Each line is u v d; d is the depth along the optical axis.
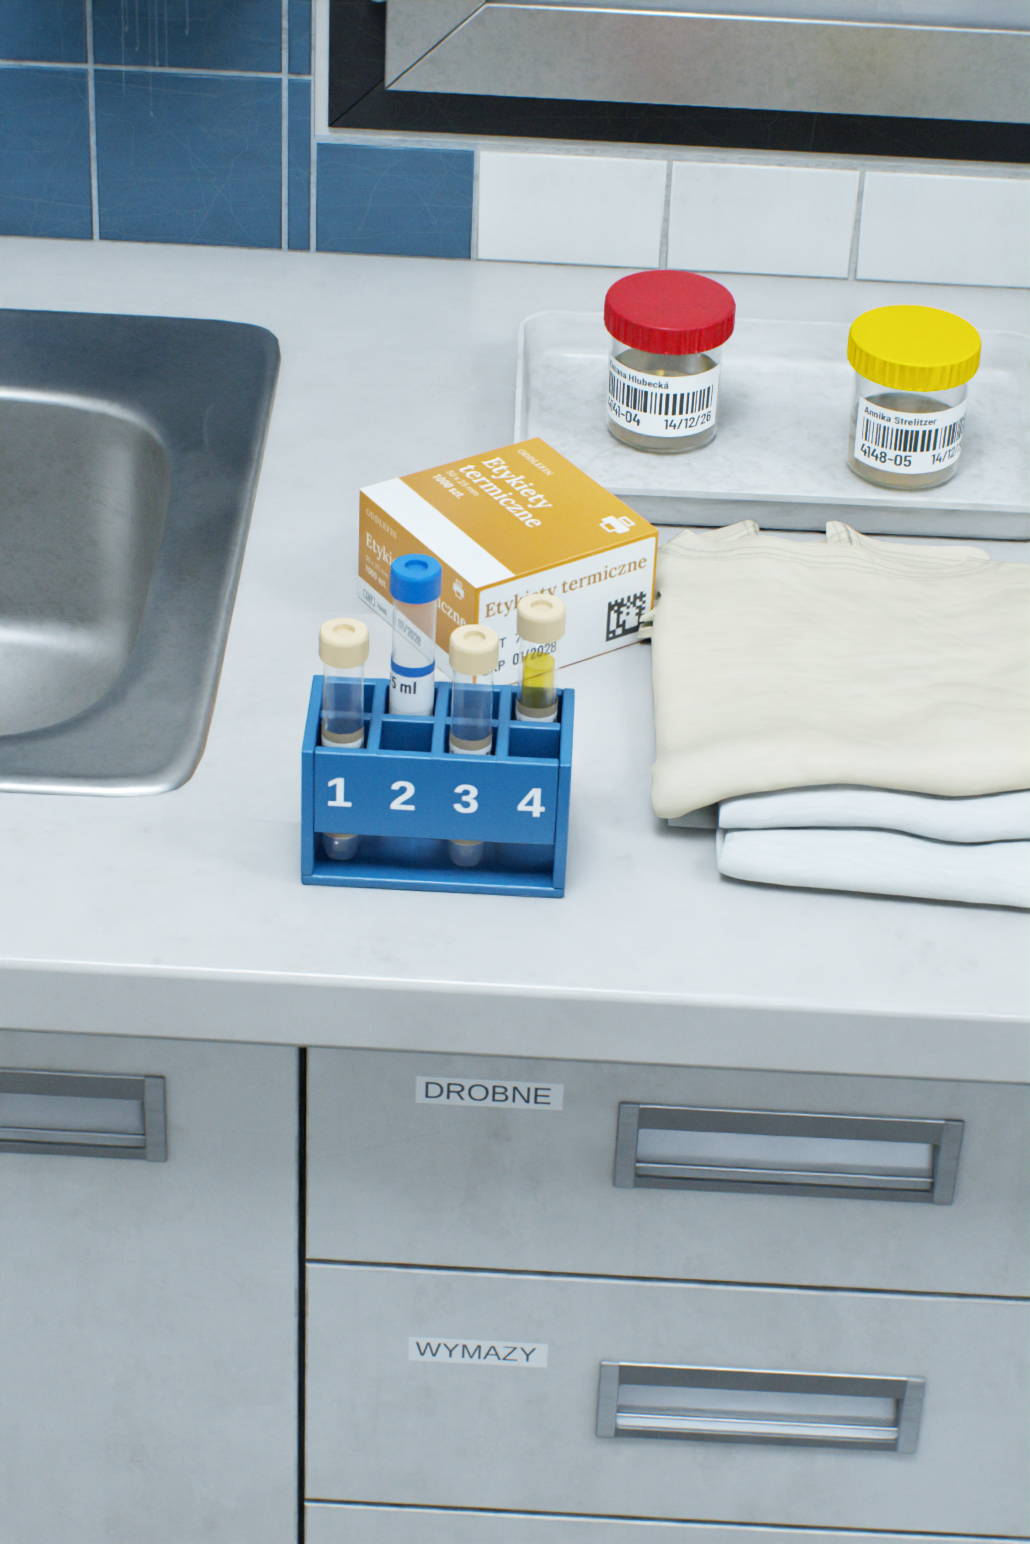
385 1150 1.440
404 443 1.679
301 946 1.353
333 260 1.835
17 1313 1.500
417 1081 1.417
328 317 1.782
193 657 1.513
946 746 1.408
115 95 1.792
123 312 1.778
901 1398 1.508
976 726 1.421
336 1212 1.460
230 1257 1.477
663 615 1.522
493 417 1.703
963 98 1.759
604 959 1.354
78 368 1.723
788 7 1.751
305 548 1.595
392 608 1.537
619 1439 1.531
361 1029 1.352
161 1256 1.478
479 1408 1.523
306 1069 1.418
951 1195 1.439
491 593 1.474
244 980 1.341
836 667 1.482
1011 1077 1.354
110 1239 1.474
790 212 1.816
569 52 1.753
